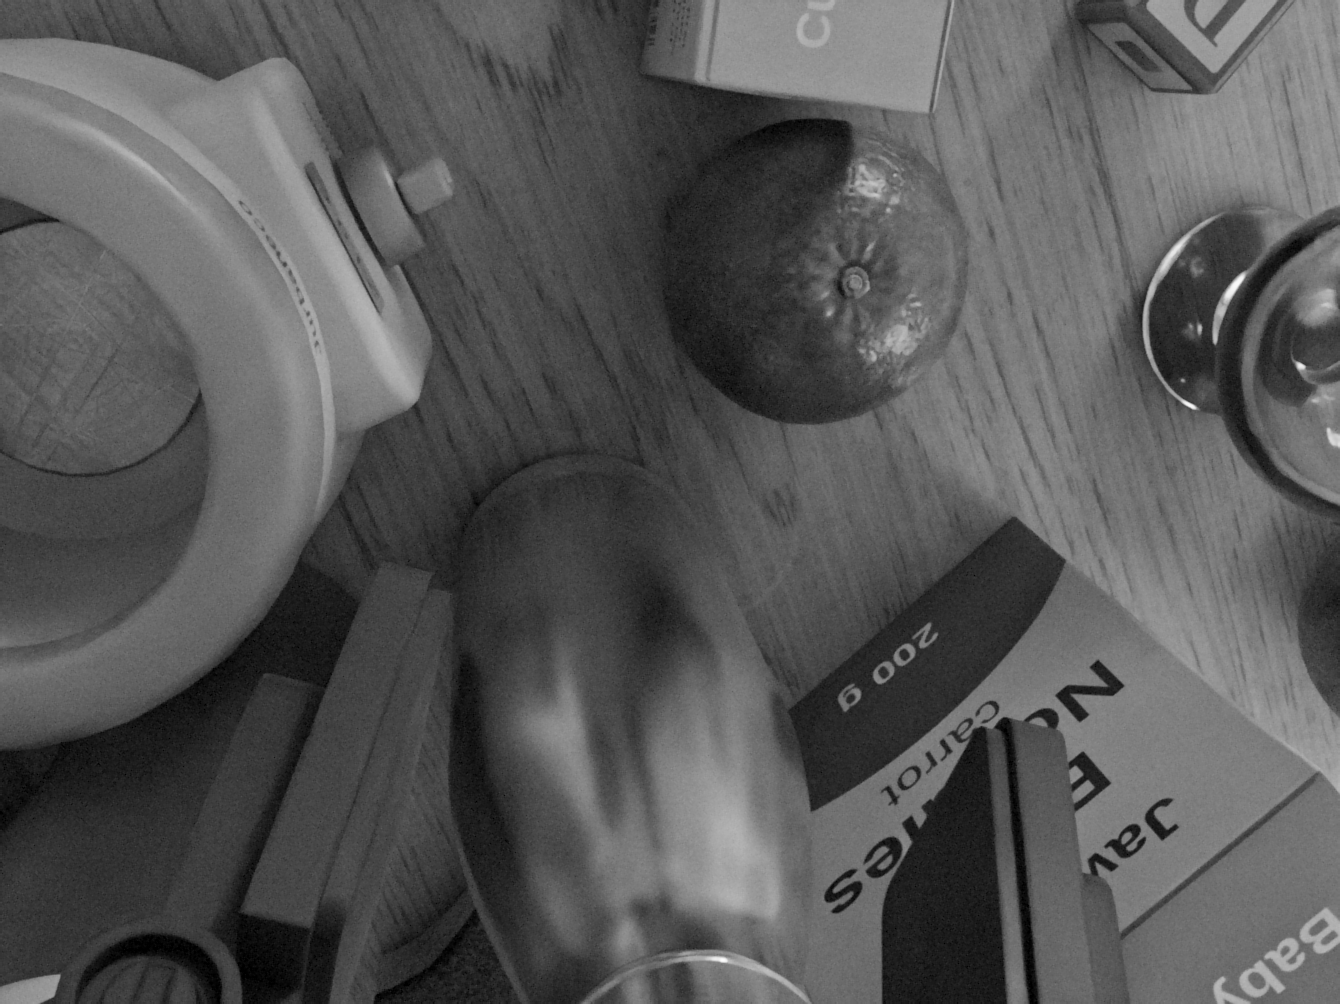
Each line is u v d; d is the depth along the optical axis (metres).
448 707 0.433
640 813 0.235
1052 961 0.117
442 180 0.332
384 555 0.418
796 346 0.343
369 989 0.457
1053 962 0.117
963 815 0.137
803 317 0.339
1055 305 0.420
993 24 0.396
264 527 0.273
